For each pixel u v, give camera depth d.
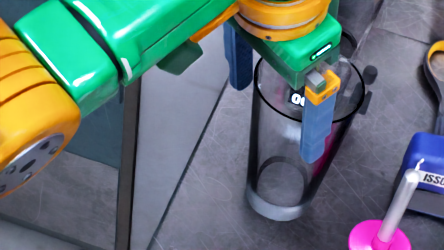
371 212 0.795
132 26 0.427
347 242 0.770
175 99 1.196
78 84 0.413
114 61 0.433
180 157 1.282
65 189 1.579
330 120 0.622
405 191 0.700
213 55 1.114
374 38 0.953
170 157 1.289
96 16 0.426
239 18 0.547
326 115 0.611
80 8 0.428
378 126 0.867
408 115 0.882
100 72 0.418
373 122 0.870
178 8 0.440
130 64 0.437
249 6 0.521
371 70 0.810
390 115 0.879
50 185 1.585
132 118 1.243
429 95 0.905
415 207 0.792
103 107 1.384
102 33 0.424
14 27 0.419
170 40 0.455
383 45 0.947
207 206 0.777
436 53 0.949
